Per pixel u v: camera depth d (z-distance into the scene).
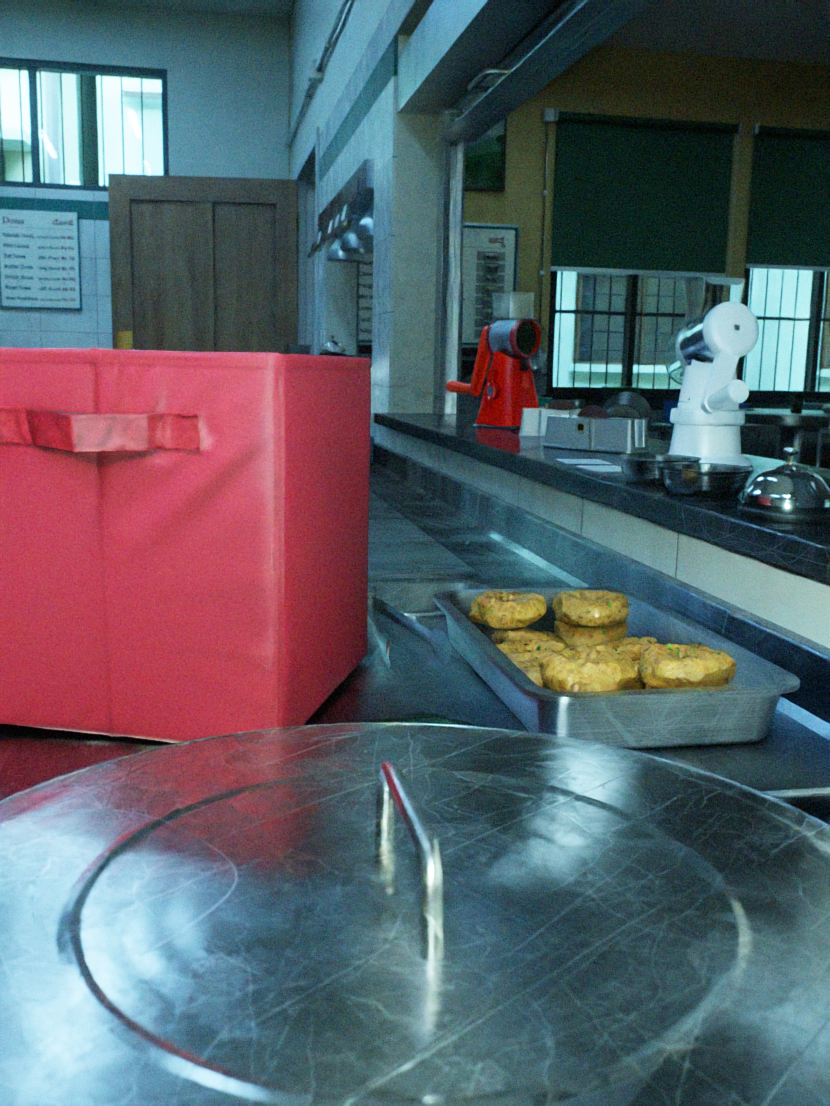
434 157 2.846
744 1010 0.280
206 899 0.331
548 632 1.060
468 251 6.229
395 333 2.907
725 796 0.422
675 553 1.172
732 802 0.416
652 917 0.326
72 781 0.430
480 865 0.357
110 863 0.354
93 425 0.726
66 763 0.749
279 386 0.723
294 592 0.773
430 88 2.539
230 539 0.744
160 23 5.711
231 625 0.756
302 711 0.817
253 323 5.507
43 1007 0.275
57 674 0.791
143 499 0.753
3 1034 0.264
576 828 0.388
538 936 0.314
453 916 0.324
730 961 0.303
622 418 1.719
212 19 5.758
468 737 0.483
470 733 0.496
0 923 0.316
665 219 6.425
